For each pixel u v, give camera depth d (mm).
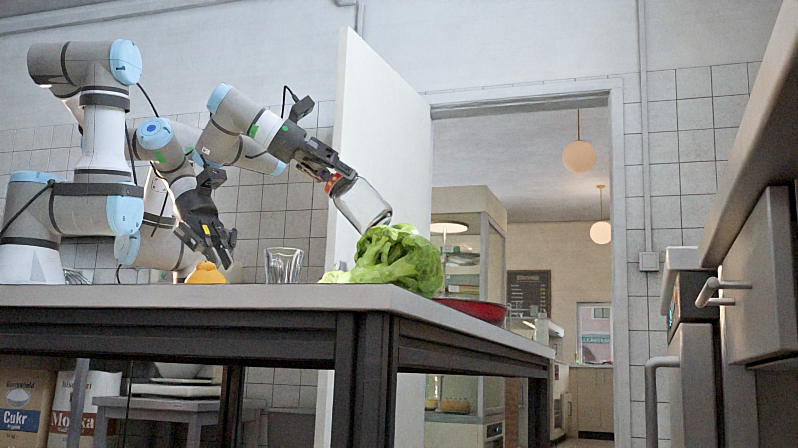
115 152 1196
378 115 3100
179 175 1416
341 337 631
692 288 1134
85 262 4203
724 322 1037
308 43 4026
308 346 639
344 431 613
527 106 3654
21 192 1186
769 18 3259
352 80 2889
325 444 2563
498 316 1265
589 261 9957
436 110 3734
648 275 3194
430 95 3698
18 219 1177
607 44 3475
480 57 3675
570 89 3470
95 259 4185
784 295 619
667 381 3081
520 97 3555
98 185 1164
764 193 651
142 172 4205
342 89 2827
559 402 8203
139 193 1225
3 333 754
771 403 1067
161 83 4303
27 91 4641
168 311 693
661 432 3048
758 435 995
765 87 477
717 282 736
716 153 3207
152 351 690
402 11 3876
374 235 992
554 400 7814
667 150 3278
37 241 1181
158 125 1358
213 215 1400
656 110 3330
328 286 634
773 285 624
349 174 1350
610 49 3466
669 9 3414
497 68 3632
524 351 1313
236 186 3978
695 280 1135
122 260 1530
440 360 790
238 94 1350
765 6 3276
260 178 3939
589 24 3525
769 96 466
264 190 3915
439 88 3712
